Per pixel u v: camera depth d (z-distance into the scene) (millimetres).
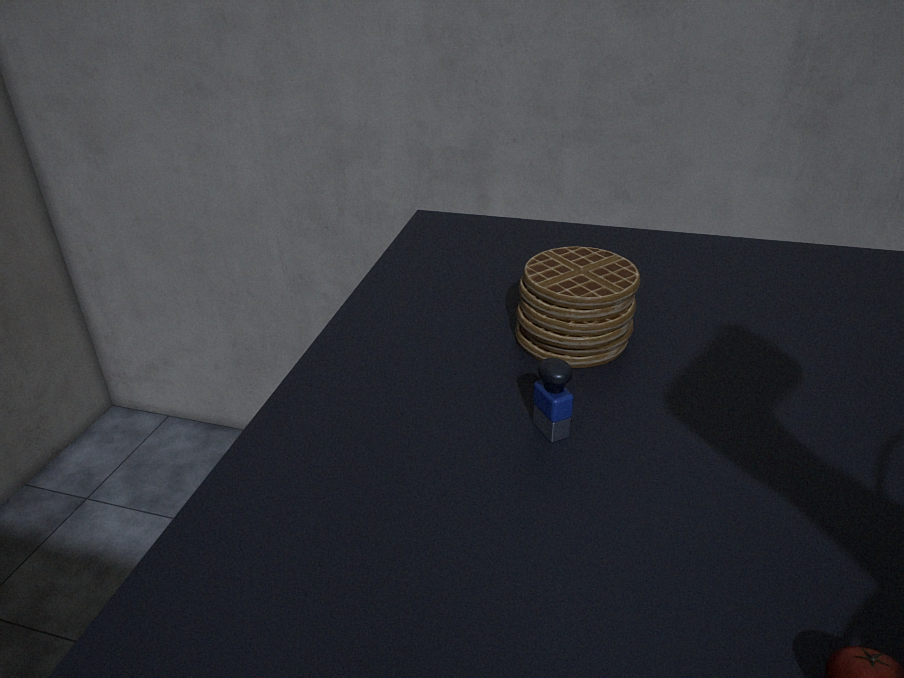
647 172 1549
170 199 1947
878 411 978
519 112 1560
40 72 1853
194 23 1664
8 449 2073
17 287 2027
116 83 1806
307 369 1088
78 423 2324
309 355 1120
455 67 1548
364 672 668
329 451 929
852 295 1249
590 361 1072
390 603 731
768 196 1504
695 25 1379
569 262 1130
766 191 1500
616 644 687
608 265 1118
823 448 917
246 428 972
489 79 1541
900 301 1228
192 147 1841
